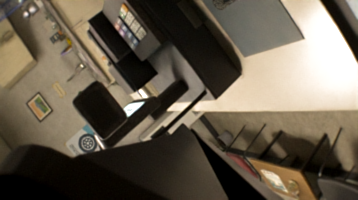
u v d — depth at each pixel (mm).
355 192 1350
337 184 1484
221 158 75
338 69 425
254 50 593
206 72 676
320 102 524
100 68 3169
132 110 669
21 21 3367
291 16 440
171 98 751
